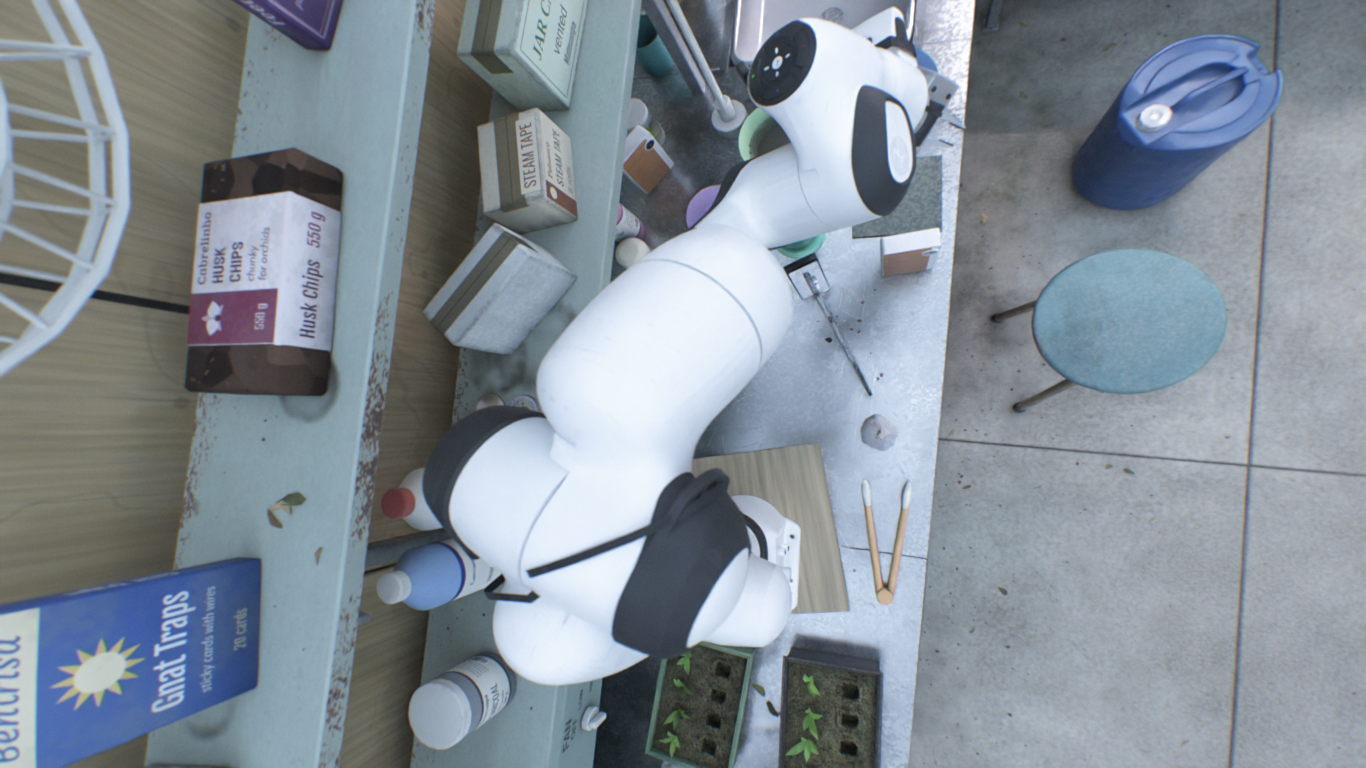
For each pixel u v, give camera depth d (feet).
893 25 1.725
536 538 1.015
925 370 2.957
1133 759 4.851
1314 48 4.838
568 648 1.179
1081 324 3.538
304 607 1.425
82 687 1.142
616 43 2.453
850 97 1.485
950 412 5.534
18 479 1.396
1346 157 4.713
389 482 2.451
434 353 2.638
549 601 1.076
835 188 1.541
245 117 1.641
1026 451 5.295
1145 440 5.002
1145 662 4.877
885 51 1.657
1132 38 5.283
